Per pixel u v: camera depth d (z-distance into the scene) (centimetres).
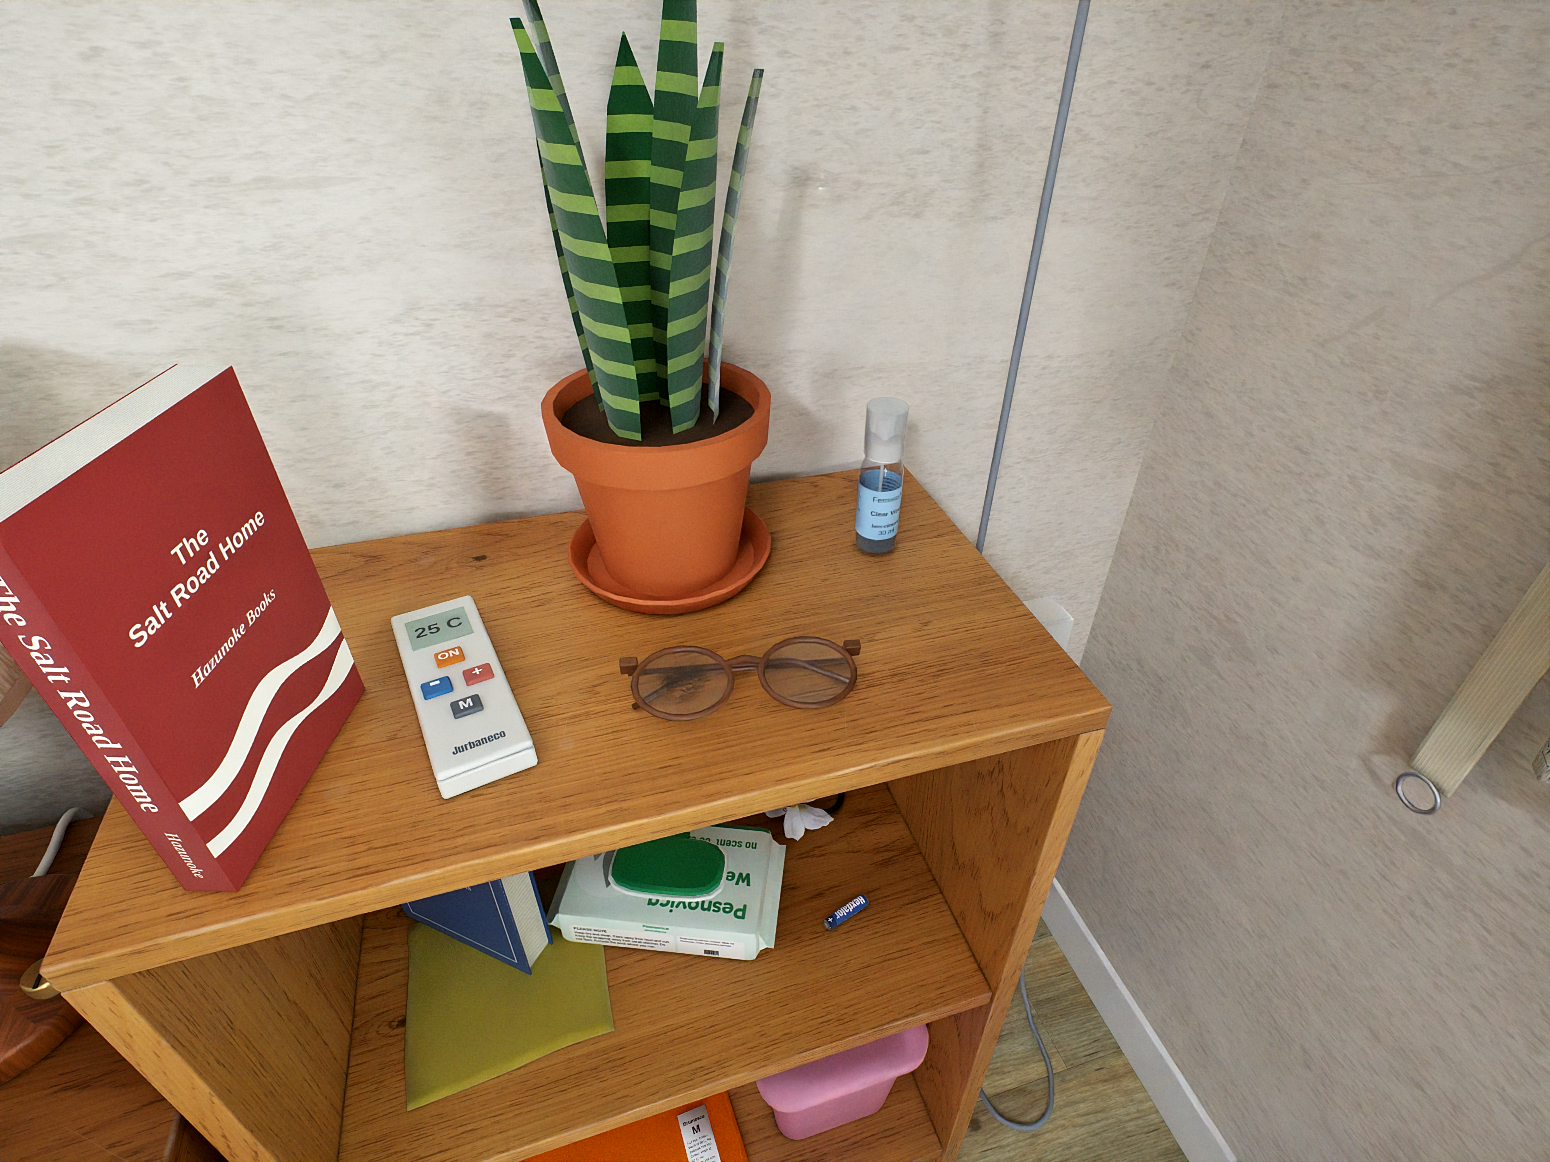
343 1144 57.8
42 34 41.4
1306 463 63.4
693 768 43.4
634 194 47.7
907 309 63.8
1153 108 60.5
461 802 41.5
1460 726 52.4
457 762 41.1
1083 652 95.8
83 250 46.6
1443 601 55.4
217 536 35.4
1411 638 57.9
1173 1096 92.7
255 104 45.2
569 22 47.2
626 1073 61.5
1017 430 73.9
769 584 56.2
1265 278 64.2
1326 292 59.6
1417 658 57.8
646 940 67.4
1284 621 67.9
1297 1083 75.7
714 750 44.4
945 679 49.0
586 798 41.8
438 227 51.1
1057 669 49.8
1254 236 64.5
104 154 44.6
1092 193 62.9
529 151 50.2
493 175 50.3
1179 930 87.9
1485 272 49.8
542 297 55.2
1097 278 67.3
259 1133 47.0
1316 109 58.1
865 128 55.2
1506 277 48.8
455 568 57.2
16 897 53.0
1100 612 91.3
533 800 41.7
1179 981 89.4
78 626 28.9
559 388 51.9
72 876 54.8
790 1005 65.6
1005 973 64.3
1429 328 53.3
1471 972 58.2
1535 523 49.5
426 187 49.7
